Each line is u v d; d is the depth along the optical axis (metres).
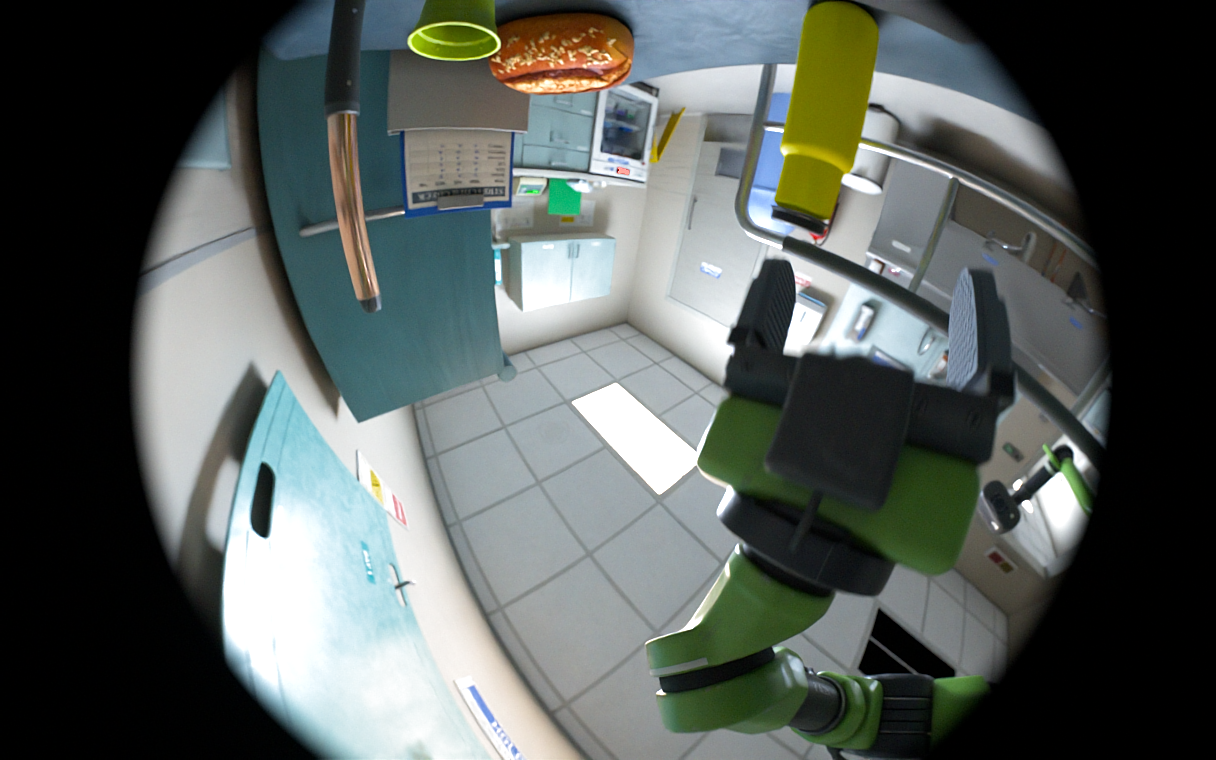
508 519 1.480
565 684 0.794
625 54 0.212
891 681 0.061
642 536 1.524
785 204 0.201
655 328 3.430
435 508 1.342
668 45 0.223
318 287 0.383
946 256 0.732
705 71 1.108
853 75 0.099
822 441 0.052
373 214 0.370
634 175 1.903
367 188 0.361
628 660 0.926
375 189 0.375
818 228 0.194
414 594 0.510
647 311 3.444
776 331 0.119
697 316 2.860
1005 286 0.512
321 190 0.293
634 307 3.607
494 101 0.332
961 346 0.056
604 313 3.466
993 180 0.521
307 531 0.221
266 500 0.182
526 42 0.180
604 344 3.278
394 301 0.536
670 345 3.322
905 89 0.478
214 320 0.138
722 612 0.069
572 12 0.161
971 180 0.124
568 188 1.984
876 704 0.051
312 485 0.287
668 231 2.776
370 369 0.564
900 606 0.973
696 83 1.309
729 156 1.937
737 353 0.102
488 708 0.374
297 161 0.224
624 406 2.467
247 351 0.215
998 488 0.168
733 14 0.132
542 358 2.888
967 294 0.052
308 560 0.192
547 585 1.205
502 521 1.461
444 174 0.379
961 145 0.527
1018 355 0.658
